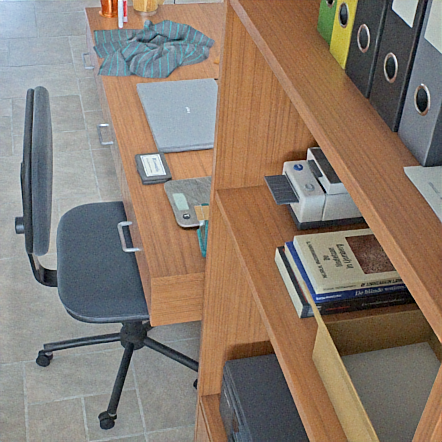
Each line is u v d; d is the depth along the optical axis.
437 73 0.726
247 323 1.614
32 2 4.469
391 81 0.815
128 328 2.242
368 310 1.141
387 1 0.810
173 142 1.856
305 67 0.939
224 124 1.280
